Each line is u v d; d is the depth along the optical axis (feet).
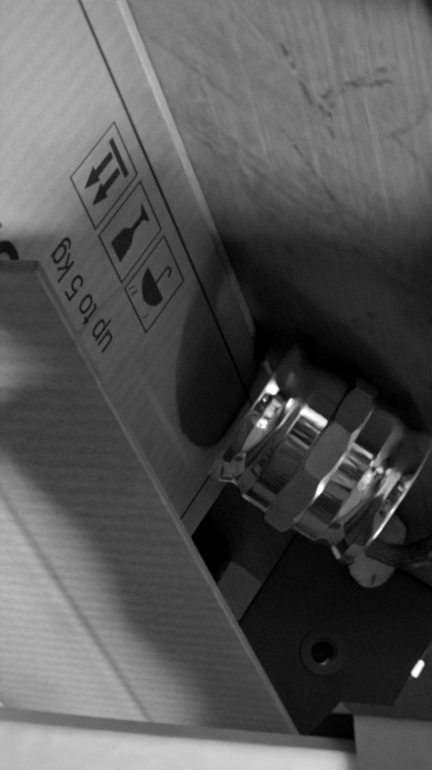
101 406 1.202
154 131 1.710
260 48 1.536
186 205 1.811
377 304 1.820
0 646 1.675
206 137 1.730
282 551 2.688
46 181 1.584
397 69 1.442
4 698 1.816
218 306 1.944
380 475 1.888
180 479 2.006
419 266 1.701
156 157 1.730
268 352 2.085
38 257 1.614
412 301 1.769
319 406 1.893
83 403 1.204
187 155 1.780
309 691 2.361
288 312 1.961
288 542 2.635
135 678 1.670
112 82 1.619
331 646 2.406
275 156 1.683
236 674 1.602
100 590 1.493
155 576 1.441
